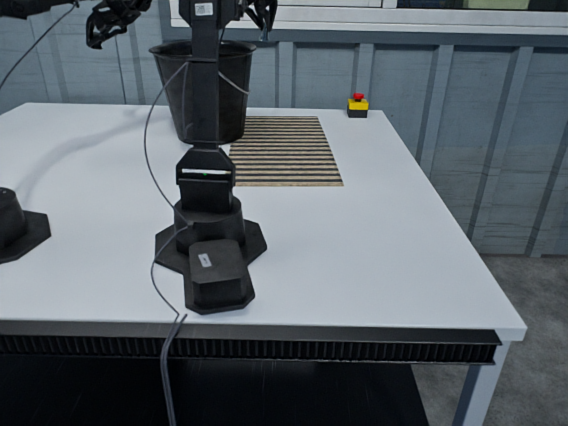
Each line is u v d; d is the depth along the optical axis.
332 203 0.997
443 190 1.970
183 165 0.758
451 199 1.992
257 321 0.653
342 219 0.932
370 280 0.747
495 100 1.781
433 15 1.604
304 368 1.195
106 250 0.810
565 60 1.709
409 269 0.777
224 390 1.127
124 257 0.792
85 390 1.118
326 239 0.860
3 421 1.037
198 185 0.762
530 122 1.825
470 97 1.775
